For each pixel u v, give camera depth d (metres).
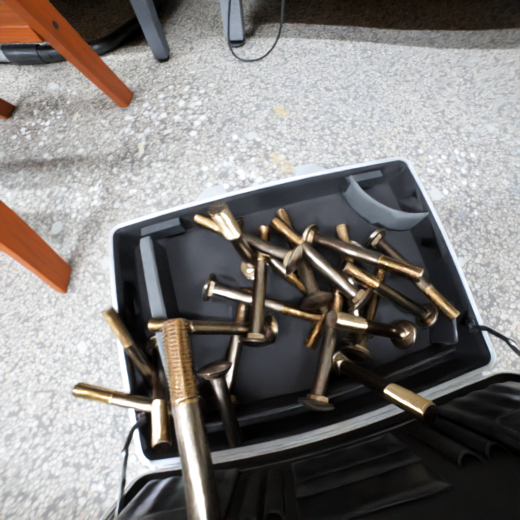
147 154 0.462
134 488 0.214
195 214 0.359
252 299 0.313
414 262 0.362
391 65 0.515
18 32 0.307
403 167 0.351
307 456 0.219
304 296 0.358
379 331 0.276
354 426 0.241
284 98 0.488
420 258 0.363
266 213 0.400
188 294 0.368
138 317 0.347
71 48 0.341
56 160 0.482
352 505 0.130
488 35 0.538
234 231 0.261
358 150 0.437
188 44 0.580
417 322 0.328
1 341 0.364
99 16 0.669
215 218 0.232
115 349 0.353
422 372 0.308
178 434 0.120
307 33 0.568
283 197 0.376
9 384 0.341
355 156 0.434
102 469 0.299
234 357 0.317
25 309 0.380
